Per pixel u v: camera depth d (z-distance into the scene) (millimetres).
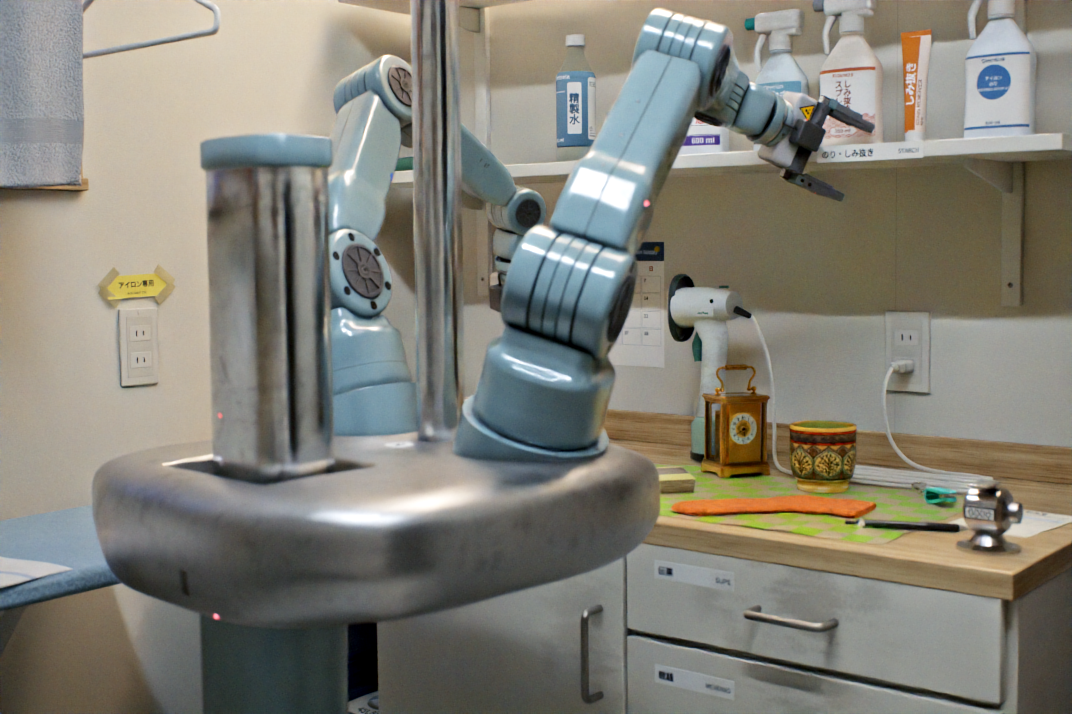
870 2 1868
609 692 1705
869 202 2048
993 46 1752
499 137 2495
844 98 1883
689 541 1617
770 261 2159
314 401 1288
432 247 1450
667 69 1430
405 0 2393
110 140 2101
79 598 2085
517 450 1314
